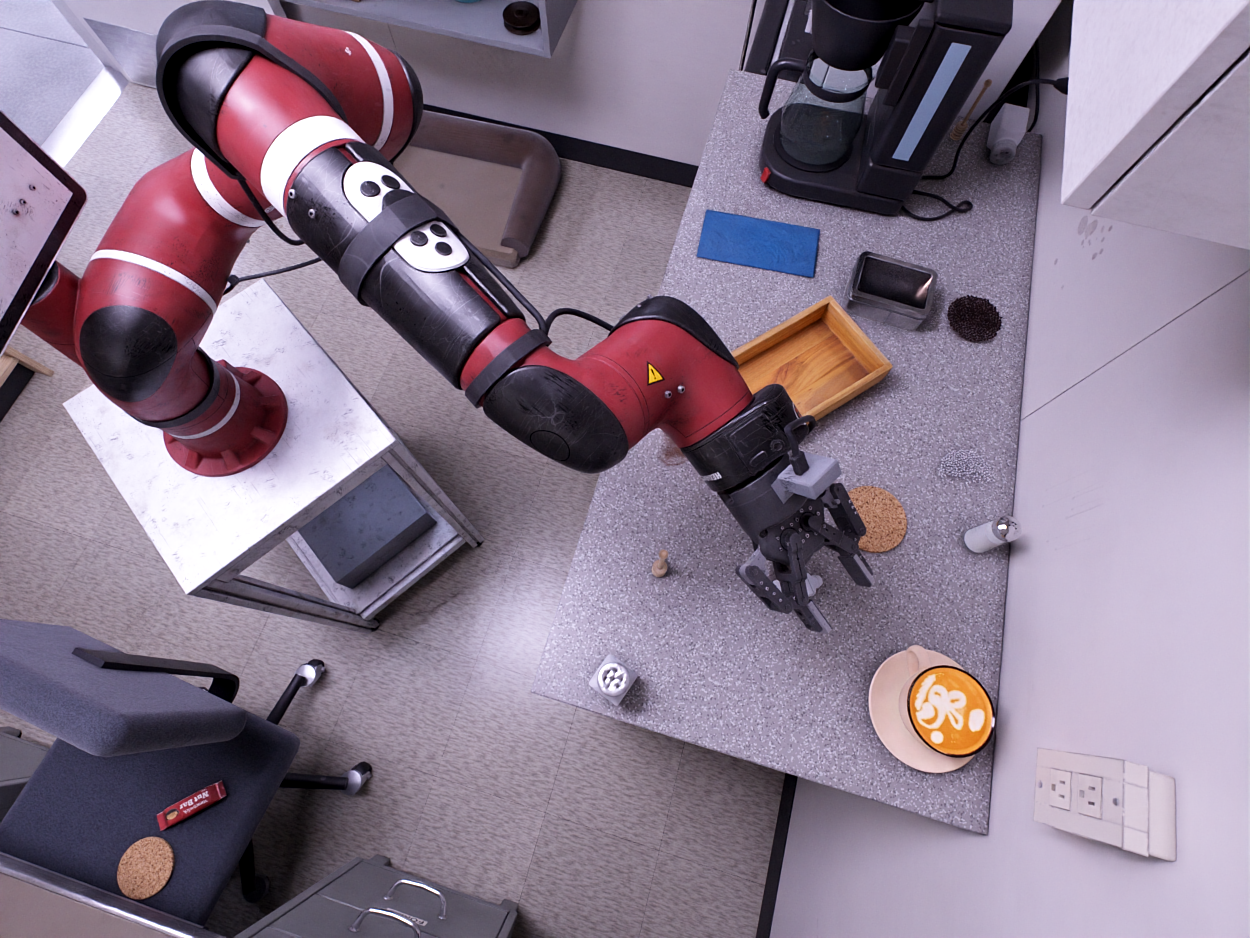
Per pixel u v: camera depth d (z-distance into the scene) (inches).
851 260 40.68
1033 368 37.20
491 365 16.99
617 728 64.13
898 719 30.95
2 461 73.69
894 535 34.19
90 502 72.03
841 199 41.31
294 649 66.61
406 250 17.10
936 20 30.13
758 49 50.77
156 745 33.63
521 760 63.06
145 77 91.96
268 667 65.97
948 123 34.71
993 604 33.18
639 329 19.63
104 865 44.15
